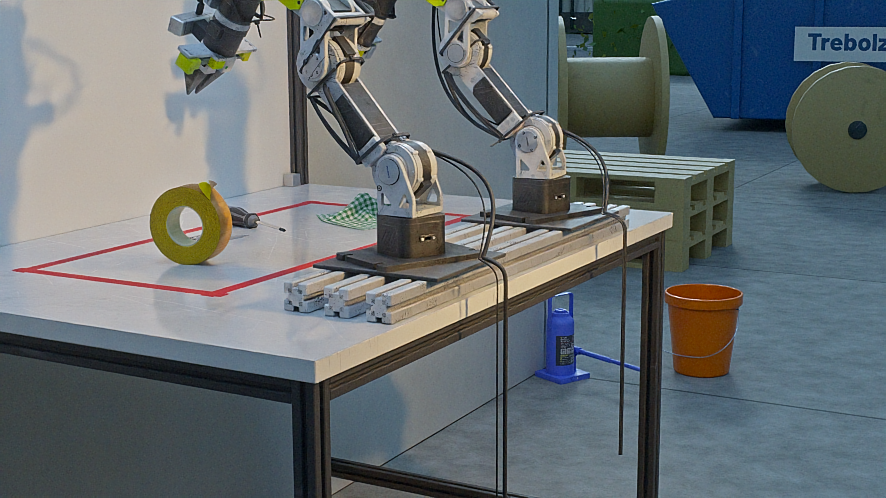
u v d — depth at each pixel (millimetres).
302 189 2967
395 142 1930
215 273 2090
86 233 2440
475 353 4171
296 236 2401
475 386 4191
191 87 2121
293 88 3002
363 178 3503
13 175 2330
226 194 2846
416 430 3875
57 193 2424
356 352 1672
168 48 2648
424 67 3737
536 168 2289
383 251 1948
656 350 2657
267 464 3227
